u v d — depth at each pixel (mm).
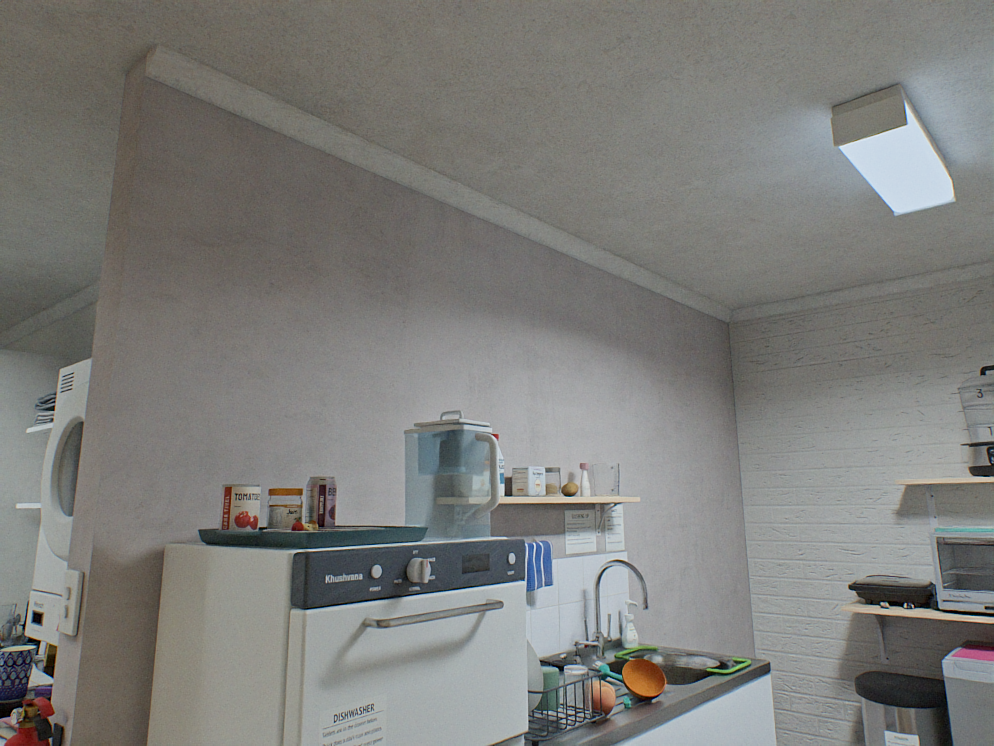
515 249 2541
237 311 1688
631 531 2832
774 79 1740
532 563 2250
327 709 1111
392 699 1206
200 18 1502
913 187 2079
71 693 1336
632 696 1984
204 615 1297
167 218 1594
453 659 1322
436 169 2187
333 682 1127
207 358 1614
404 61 1654
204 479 1567
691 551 3177
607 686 1819
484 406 2291
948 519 3070
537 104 1837
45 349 3750
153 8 1471
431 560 1318
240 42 1581
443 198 2276
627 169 2200
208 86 1689
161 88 1630
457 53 1627
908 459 3205
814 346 3559
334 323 1895
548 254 2690
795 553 3459
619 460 2845
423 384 2105
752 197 2412
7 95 1775
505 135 1990
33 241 2743
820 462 3450
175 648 1347
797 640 3390
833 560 3343
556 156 2113
